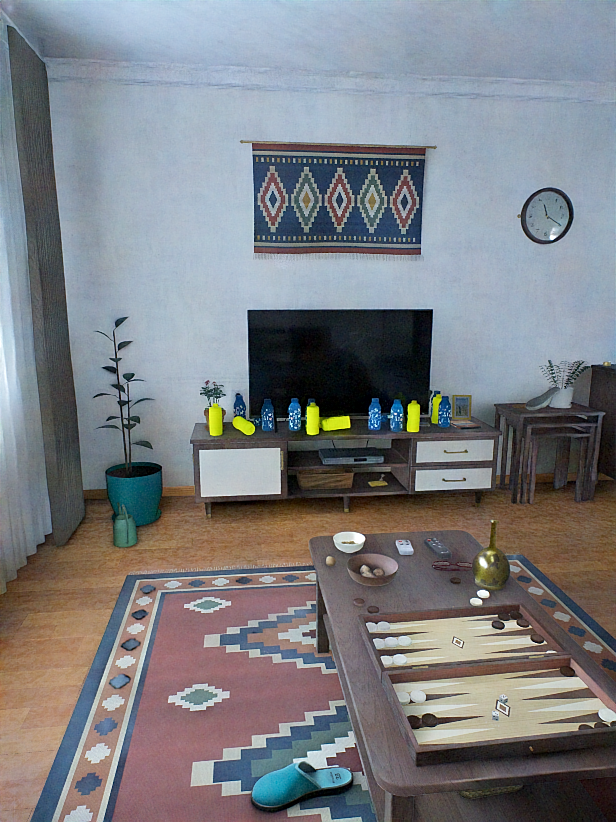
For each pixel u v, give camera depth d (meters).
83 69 3.190
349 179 3.493
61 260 3.055
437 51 3.038
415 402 3.389
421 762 1.071
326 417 3.800
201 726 1.760
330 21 2.705
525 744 1.096
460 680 1.301
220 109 3.350
